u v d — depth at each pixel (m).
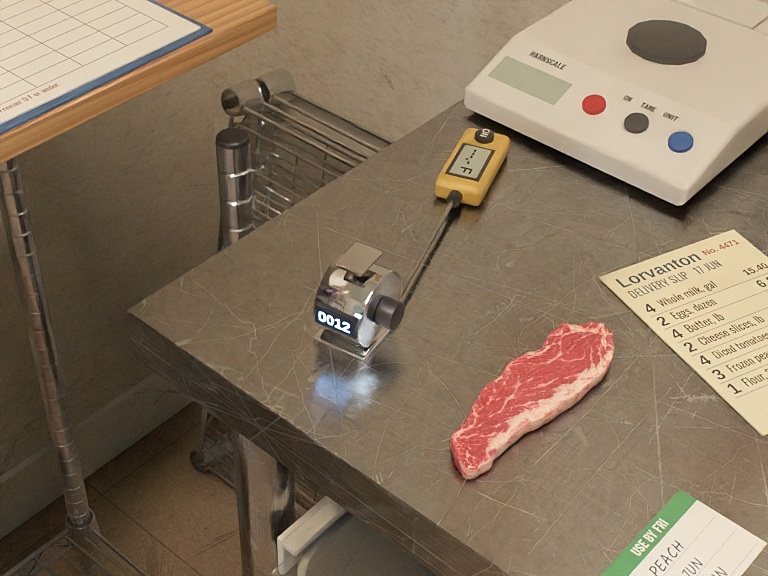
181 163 1.615
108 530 1.677
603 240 0.786
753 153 0.869
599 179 0.838
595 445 0.648
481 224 0.795
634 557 0.592
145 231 1.621
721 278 0.757
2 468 1.615
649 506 0.617
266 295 0.733
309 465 0.662
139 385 1.755
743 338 0.715
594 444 0.649
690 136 0.815
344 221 0.792
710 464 0.641
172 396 1.821
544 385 0.668
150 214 1.613
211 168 1.668
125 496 1.724
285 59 1.462
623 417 0.665
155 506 1.712
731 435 0.657
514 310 0.730
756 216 0.811
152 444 1.801
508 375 0.673
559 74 0.875
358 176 0.832
